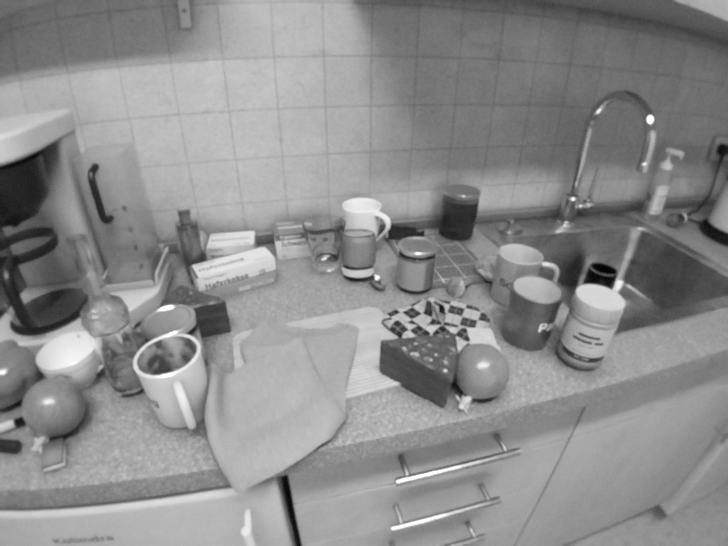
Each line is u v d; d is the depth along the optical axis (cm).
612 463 80.8
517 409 52.6
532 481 74.2
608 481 85.8
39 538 44.5
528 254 73.1
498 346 61.7
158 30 68.4
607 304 53.1
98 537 46.5
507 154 98.9
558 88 92.9
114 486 42.1
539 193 107.2
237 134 81.6
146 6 65.8
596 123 100.3
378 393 54.4
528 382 56.2
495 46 84.6
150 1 65.6
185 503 46.5
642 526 118.0
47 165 59.3
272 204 91.0
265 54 75.2
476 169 99.0
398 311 70.5
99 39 66.3
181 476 43.7
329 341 62.3
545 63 89.0
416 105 87.4
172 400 45.7
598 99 96.9
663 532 115.2
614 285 111.5
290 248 86.5
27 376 48.7
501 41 84.3
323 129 85.3
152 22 67.4
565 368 58.6
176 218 87.2
